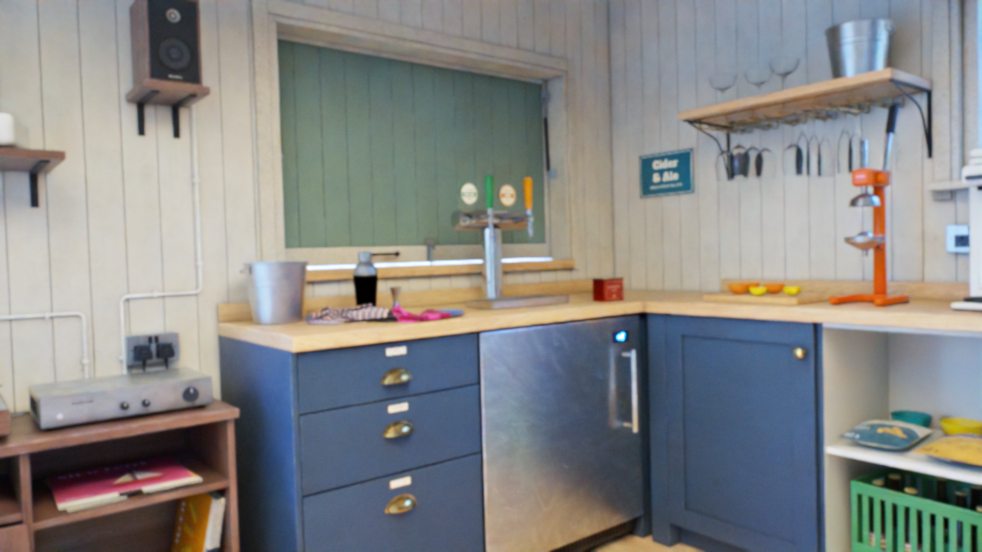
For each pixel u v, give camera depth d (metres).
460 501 2.143
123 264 2.086
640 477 2.669
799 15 2.659
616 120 3.383
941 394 2.320
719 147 2.878
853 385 2.281
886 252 2.452
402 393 2.013
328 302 2.478
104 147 2.053
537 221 3.280
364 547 1.940
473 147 3.045
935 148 2.309
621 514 2.603
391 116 2.790
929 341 2.341
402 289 2.685
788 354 2.231
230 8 2.276
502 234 3.149
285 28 2.443
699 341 2.489
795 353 2.171
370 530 1.951
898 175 2.411
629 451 2.628
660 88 3.173
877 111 2.456
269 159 2.347
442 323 2.073
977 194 2.012
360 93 2.705
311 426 1.841
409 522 2.030
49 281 1.970
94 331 2.040
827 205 2.606
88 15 2.026
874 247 2.266
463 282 2.865
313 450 1.845
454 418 2.127
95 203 2.040
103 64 2.050
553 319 2.353
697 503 2.524
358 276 2.324
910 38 2.364
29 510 1.607
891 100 2.419
